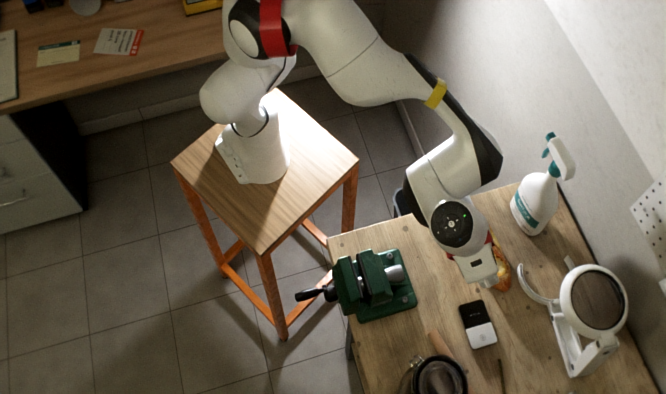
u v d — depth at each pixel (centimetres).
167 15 182.0
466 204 88.5
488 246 99.1
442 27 189.3
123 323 216.1
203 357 210.5
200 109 261.4
